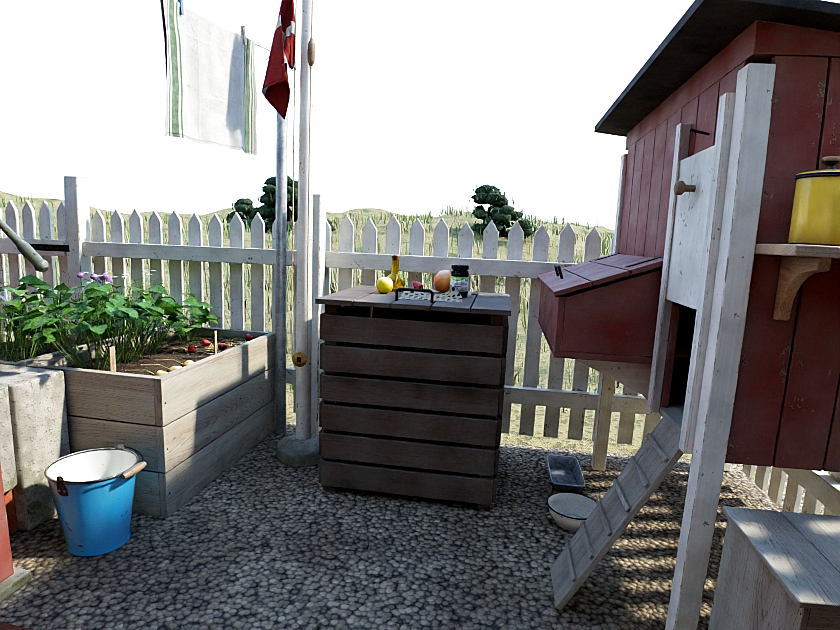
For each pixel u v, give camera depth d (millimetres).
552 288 1485
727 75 1049
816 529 926
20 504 1483
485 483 1745
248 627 1189
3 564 1235
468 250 2247
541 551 1546
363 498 1825
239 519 1649
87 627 1152
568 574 1307
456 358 1698
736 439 1041
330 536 1581
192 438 1743
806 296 980
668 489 1975
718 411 1025
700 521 1063
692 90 1254
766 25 922
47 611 1191
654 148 1569
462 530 1647
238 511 1697
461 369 1700
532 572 1444
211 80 1756
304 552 1493
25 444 1471
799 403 1010
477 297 1958
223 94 1821
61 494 1349
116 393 1592
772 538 895
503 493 1903
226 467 1987
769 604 827
